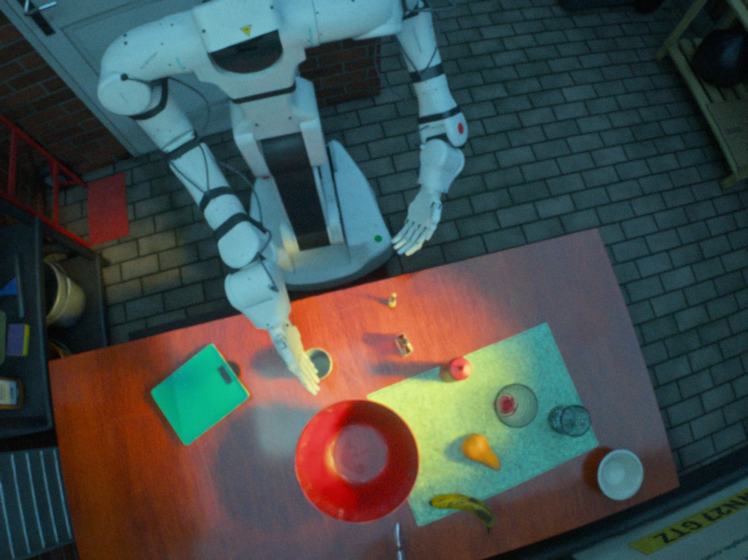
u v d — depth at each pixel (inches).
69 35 54.34
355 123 86.75
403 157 84.80
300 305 48.13
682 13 95.81
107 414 45.16
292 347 34.81
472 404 45.31
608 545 46.31
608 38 92.86
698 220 81.60
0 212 68.10
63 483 60.48
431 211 43.01
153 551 41.60
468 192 82.94
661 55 89.40
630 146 85.62
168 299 78.14
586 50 91.78
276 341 34.37
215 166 36.82
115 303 77.99
